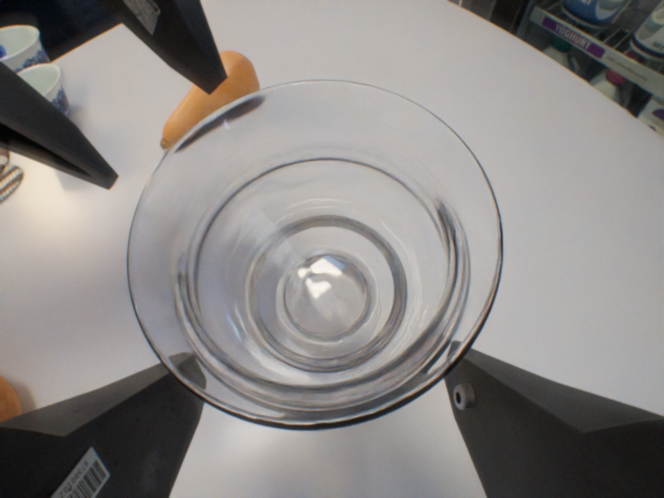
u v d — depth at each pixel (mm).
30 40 383
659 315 278
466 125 375
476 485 222
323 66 416
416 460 232
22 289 281
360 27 464
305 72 410
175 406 80
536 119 388
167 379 77
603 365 259
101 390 65
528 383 64
